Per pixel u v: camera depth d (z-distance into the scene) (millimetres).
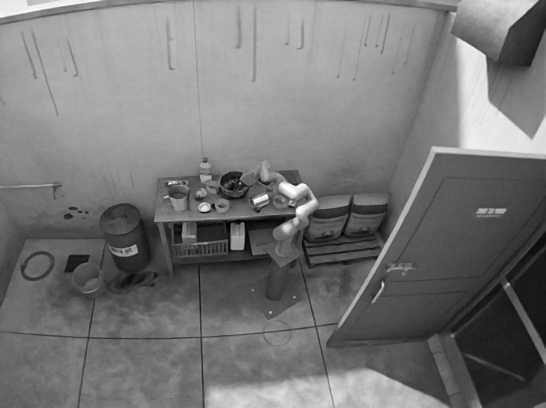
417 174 2697
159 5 2020
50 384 2281
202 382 2364
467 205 1350
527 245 1588
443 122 2287
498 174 1214
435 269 1698
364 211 3007
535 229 1525
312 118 2649
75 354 2503
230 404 2208
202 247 2956
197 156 2840
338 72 2388
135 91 2414
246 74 2377
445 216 1408
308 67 2357
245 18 2108
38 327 2674
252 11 2078
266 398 2231
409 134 2789
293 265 3123
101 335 2652
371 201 3003
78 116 2515
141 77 2345
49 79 2290
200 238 3200
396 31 2173
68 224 3329
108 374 2385
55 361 2440
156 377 2381
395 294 1893
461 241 1522
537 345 1403
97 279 2829
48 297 2922
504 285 1759
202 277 3117
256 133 2719
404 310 2039
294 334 2634
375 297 1823
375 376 2276
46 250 3359
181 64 2301
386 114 2648
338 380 2291
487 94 1785
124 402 2213
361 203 3009
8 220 3157
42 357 2457
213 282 3071
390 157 2965
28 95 2357
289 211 2605
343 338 2377
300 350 2519
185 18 2088
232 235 2963
